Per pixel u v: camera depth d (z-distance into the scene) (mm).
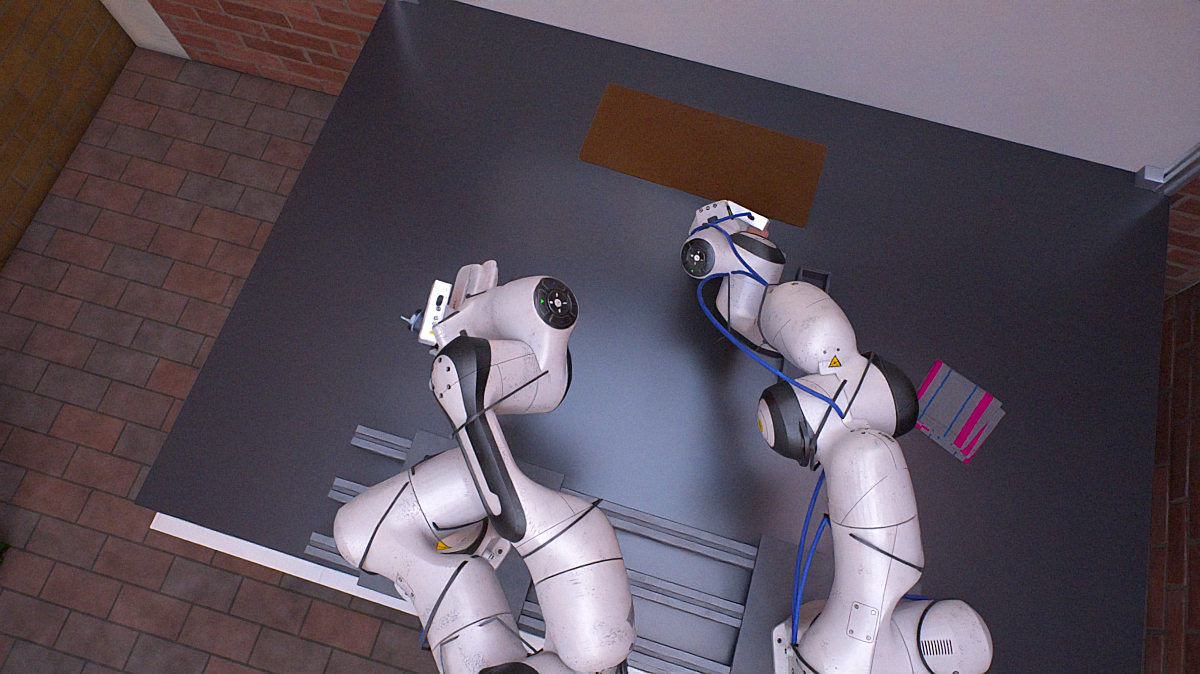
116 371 2297
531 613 1383
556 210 1696
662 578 1437
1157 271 1659
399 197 1703
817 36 1651
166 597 2085
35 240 2439
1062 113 1646
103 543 2131
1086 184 1730
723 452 1518
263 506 1475
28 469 2197
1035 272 1656
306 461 1504
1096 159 1740
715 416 1542
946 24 1525
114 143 2561
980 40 1536
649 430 1532
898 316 1619
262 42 2459
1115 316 1623
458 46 1842
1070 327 1614
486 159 1737
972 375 1576
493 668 896
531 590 1428
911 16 1532
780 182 1722
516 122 1771
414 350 1583
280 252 1655
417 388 1556
